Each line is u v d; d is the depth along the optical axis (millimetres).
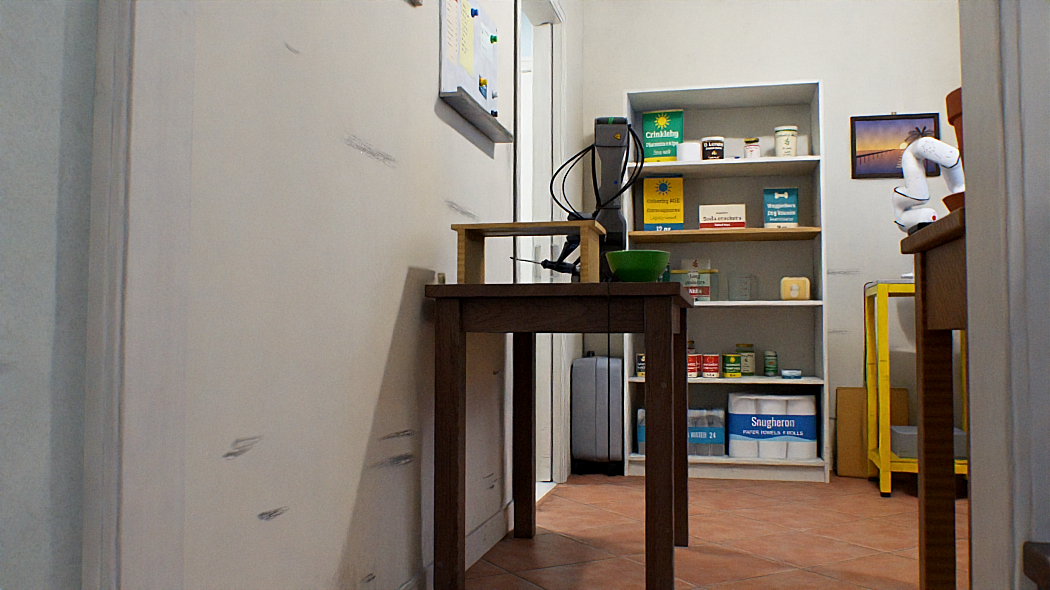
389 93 1910
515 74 3051
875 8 4288
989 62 822
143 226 1029
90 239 996
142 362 1025
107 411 985
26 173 904
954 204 1025
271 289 1403
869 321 3920
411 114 2045
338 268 1649
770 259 4320
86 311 990
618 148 2201
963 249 978
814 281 4239
